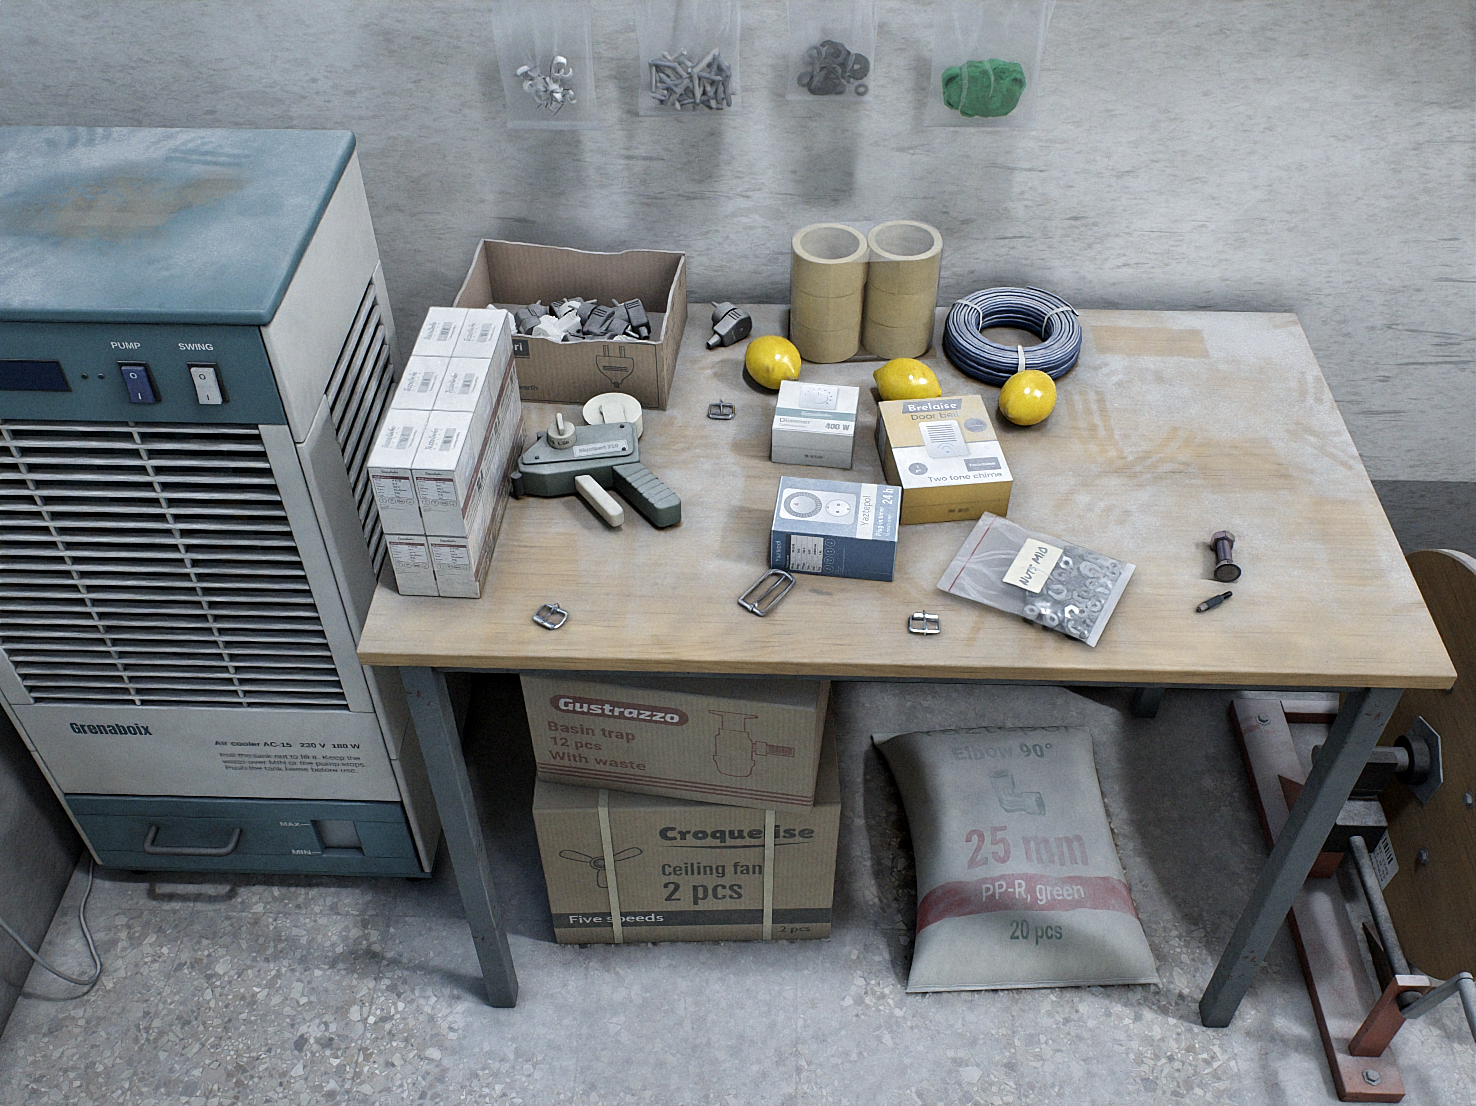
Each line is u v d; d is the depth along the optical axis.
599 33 1.568
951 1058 1.866
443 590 1.406
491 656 1.360
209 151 1.535
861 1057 1.867
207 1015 1.912
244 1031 1.895
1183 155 1.652
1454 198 1.681
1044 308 1.712
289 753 1.816
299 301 1.411
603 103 1.628
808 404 1.563
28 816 1.945
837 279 1.616
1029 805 1.996
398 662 1.370
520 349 1.594
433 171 1.697
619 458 1.511
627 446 1.520
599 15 1.553
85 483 1.689
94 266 1.367
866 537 1.391
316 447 1.472
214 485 1.703
